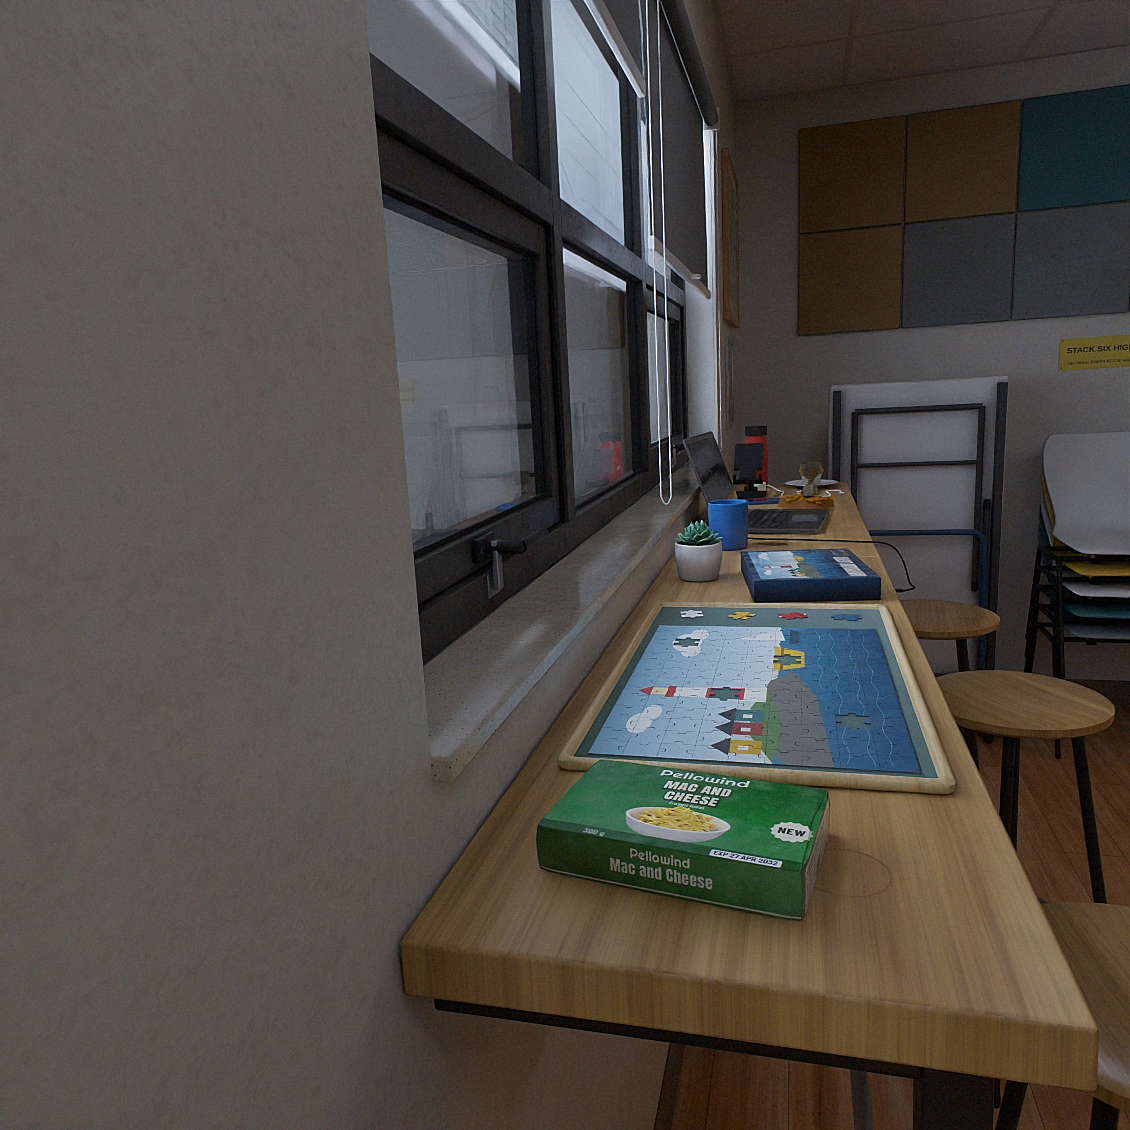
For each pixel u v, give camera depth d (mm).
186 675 378
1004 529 3649
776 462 3825
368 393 537
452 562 947
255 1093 427
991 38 3080
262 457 431
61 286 315
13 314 296
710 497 2040
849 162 3508
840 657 1061
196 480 384
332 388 496
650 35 1726
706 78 2328
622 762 732
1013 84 3342
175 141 373
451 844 664
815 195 3561
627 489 1861
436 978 565
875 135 3467
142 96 355
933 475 3292
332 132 497
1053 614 3353
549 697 926
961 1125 537
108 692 335
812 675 1003
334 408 498
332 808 495
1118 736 3352
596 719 908
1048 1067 475
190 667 380
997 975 507
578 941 556
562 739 877
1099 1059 837
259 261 429
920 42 3074
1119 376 3440
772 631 1185
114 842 339
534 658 845
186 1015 379
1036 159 3349
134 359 349
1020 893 584
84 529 324
